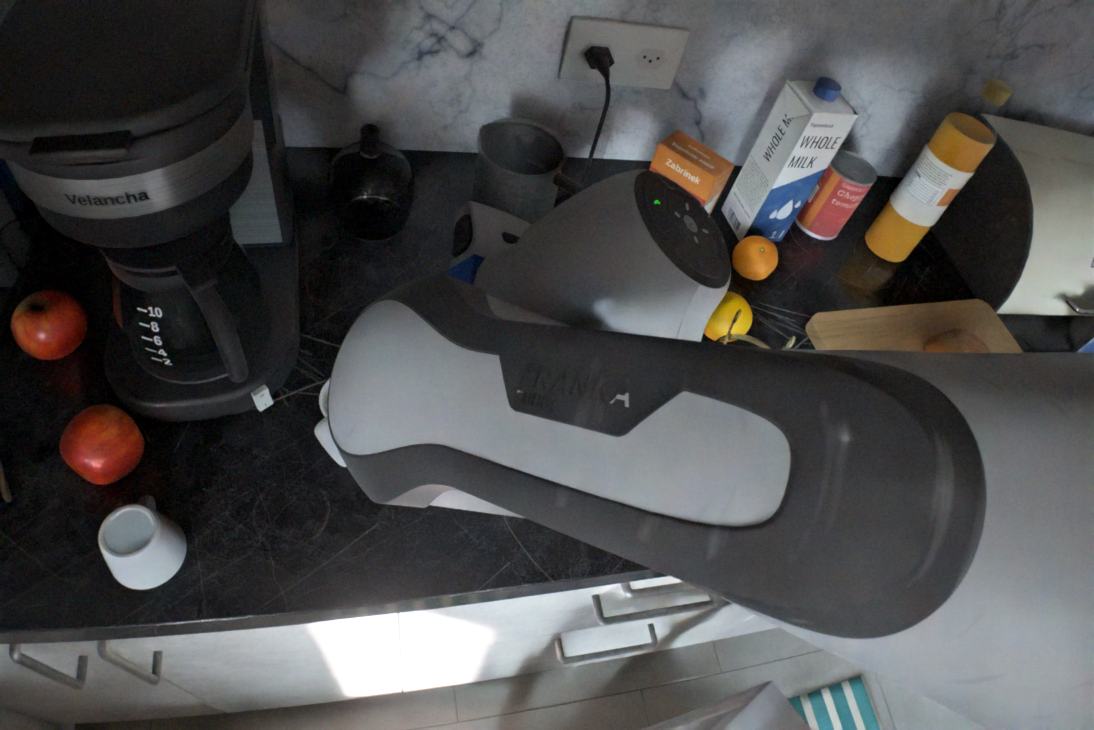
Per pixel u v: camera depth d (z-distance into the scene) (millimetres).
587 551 602
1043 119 1056
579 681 1365
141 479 553
